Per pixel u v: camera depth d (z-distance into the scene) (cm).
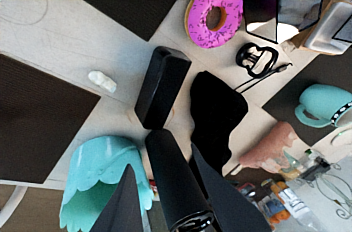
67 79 31.4
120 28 29.1
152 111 33.6
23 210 163.5
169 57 28.8
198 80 37.6
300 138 66.6
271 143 61.2
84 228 38.3
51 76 30.1
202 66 37.5
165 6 28.9
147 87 33.7
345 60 48.5
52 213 178.0
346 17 37.0
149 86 33.1
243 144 58.7
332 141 74.5
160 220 163.4
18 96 30.5
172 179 31.9
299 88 50.0
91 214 41.1
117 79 34.0
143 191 42.2
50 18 25.8
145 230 154.4
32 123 34.0
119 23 28.5
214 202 9.8
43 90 31.1
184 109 42.8
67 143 38.8
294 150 71.4
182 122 45.1
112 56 31.3
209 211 27.5
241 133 54.9
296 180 86.4
